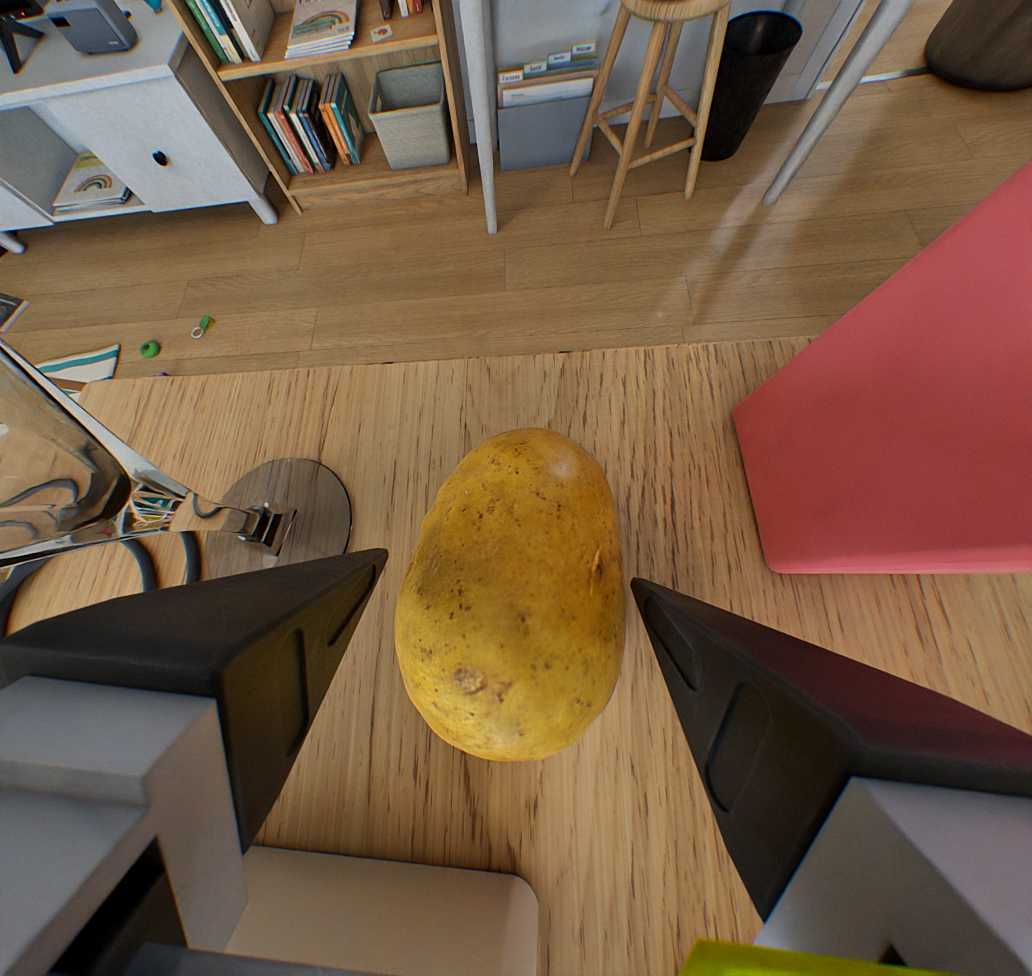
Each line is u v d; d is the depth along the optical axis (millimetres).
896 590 129
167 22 961
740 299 1020
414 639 81
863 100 1187
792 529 120
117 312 1317
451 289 1159
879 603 128
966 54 1091
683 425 156
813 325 969
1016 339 64
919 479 81
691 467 151
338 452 173
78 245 1465
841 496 101
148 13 991
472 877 116
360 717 137
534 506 86
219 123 1059
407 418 174
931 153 1091
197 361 1198
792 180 1124
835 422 102
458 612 77
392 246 1248
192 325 1251
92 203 1282
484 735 74
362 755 133
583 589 80
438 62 1119
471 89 848
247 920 102
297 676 56
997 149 1066
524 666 71
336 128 1166
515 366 176
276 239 1331
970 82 1117
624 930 111
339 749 135
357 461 171
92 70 931
